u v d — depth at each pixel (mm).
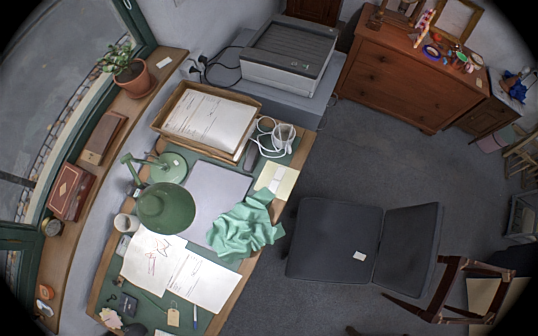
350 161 1786
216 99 955
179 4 725
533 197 1650
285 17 1056
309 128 1281
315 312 1472
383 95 1630
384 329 1399
